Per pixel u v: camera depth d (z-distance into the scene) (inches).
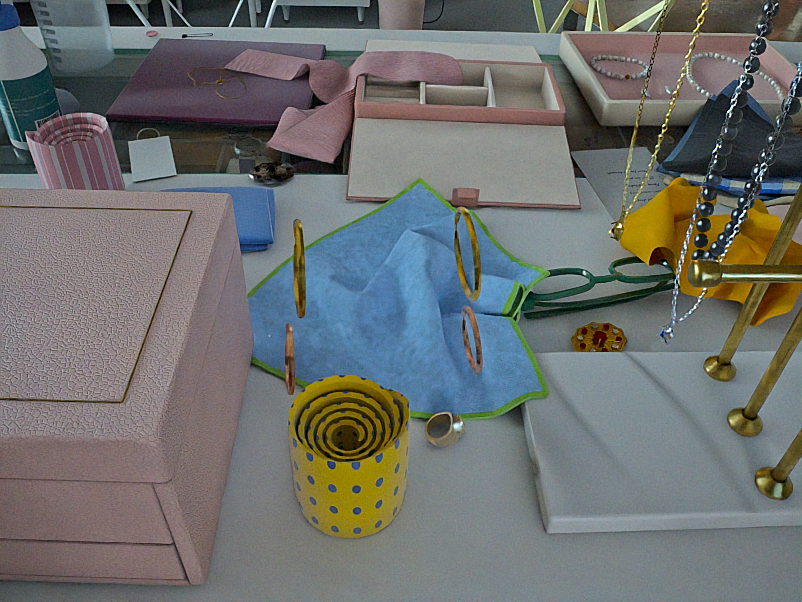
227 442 16.74
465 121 28.57
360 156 26.92
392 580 15.40
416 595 15.17
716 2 95.90
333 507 15.11
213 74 32.08
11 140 27.48
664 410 18.18
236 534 16.06
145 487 12.34
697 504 16.18
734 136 15.16
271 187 26.23
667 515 15.98
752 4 96.05
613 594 15.32
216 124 29.29
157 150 27.67
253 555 15.70
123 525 13.21
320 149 27.29
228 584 15.19
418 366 19.31
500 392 18.80
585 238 24.63
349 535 15.89
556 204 25.65
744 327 17.97
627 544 16.21
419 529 16.32
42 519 13.09
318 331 20.72
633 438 17.50
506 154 27.29
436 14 134.25
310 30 36.94
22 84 25.71
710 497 16.32
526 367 18.95
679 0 95.75
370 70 30.19
